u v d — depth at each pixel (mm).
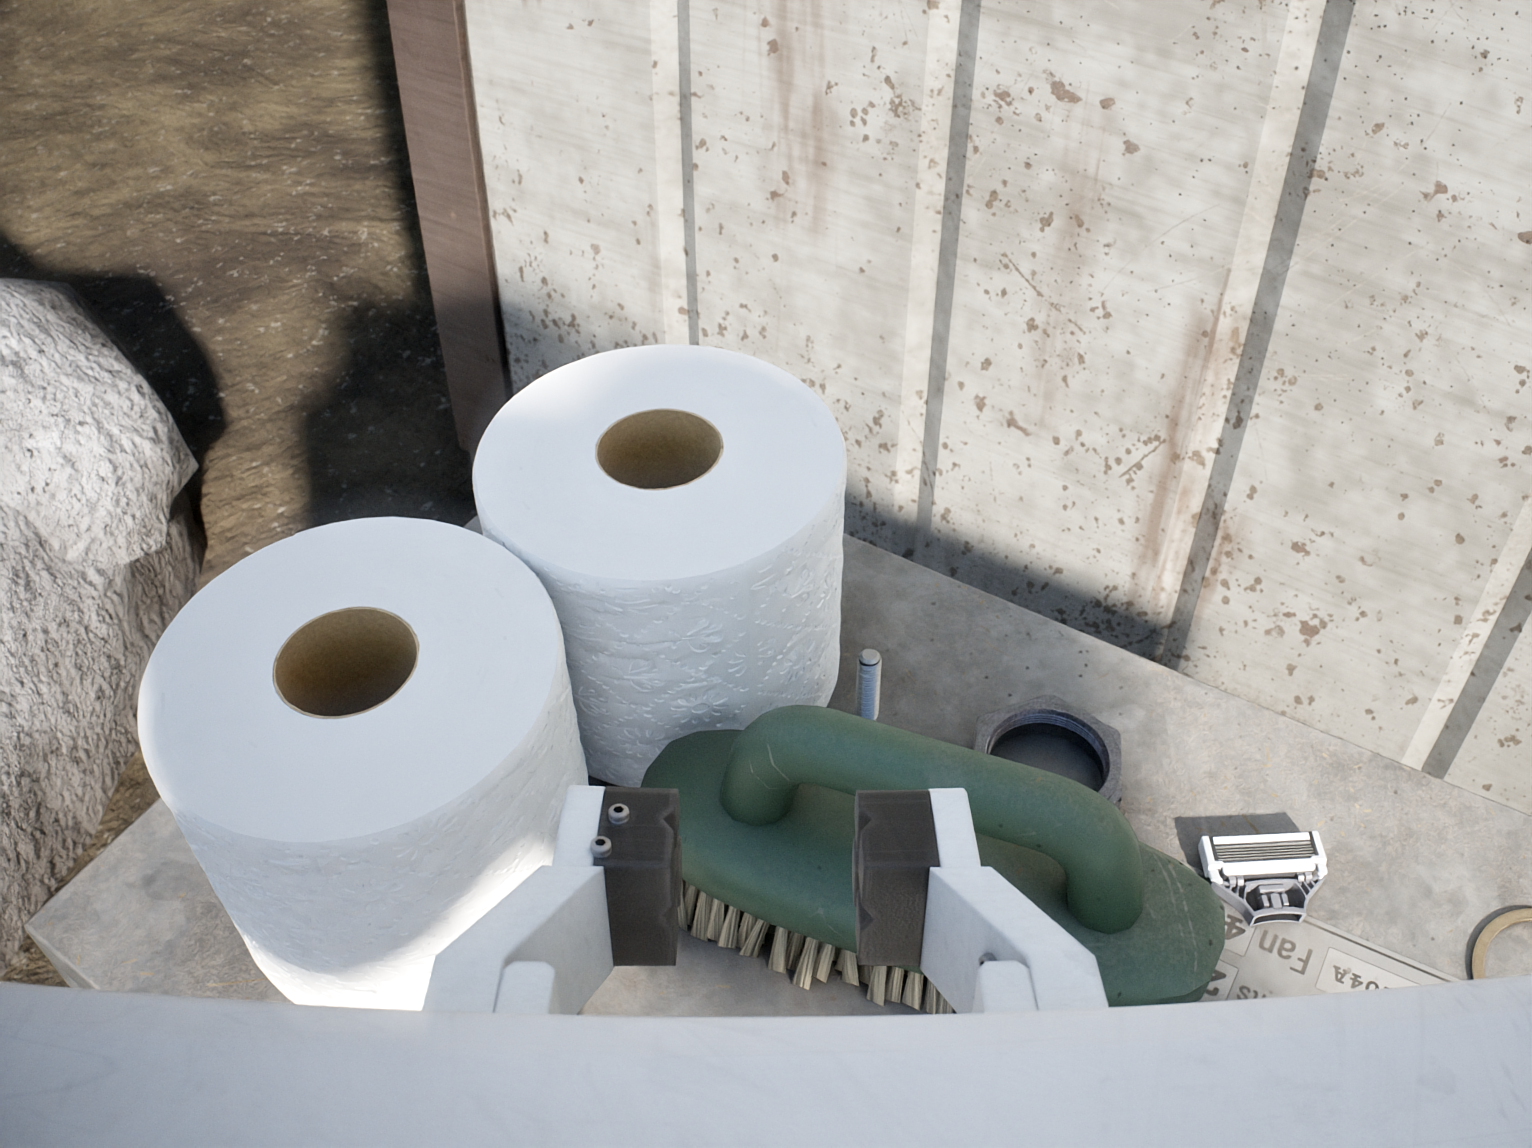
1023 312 942
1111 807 351
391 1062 116
